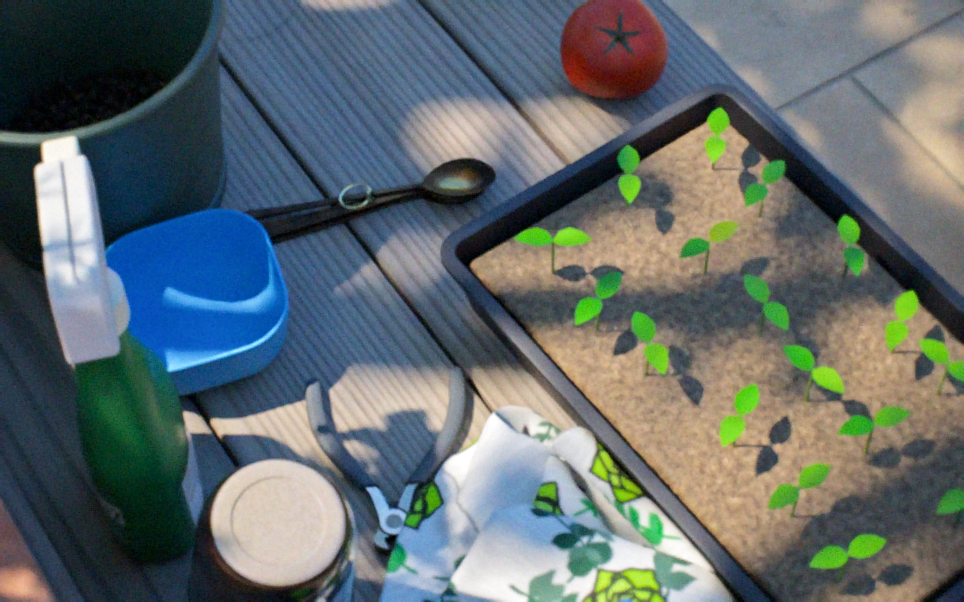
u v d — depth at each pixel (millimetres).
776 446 895
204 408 967
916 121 2222
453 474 932
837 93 2252
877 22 2328
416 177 1059
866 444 883
